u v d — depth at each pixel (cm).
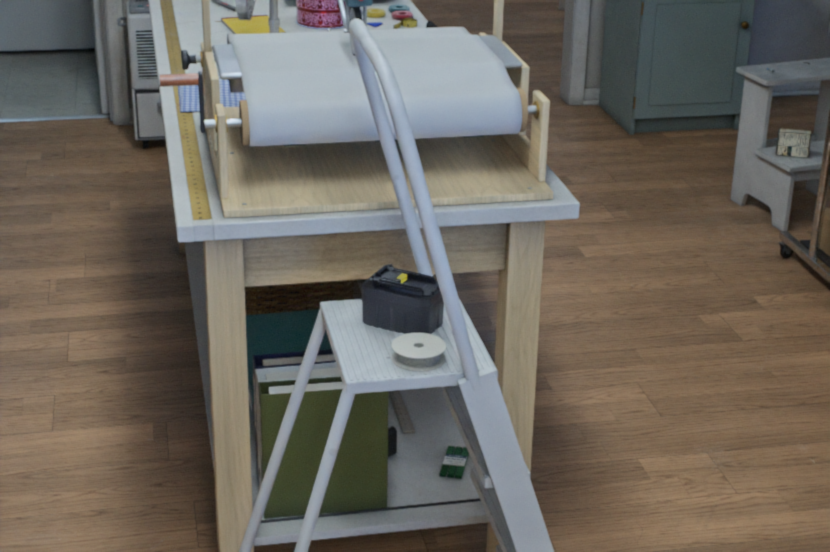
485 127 264.0
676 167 552.9
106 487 338.2
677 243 482.6
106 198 511.6
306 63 272.4
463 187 268.1
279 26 383.0
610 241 483.2
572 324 423.6
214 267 262.0
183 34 373.4
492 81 269.8
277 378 291.5
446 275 218.3
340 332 241.2
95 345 405.6
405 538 321.1
